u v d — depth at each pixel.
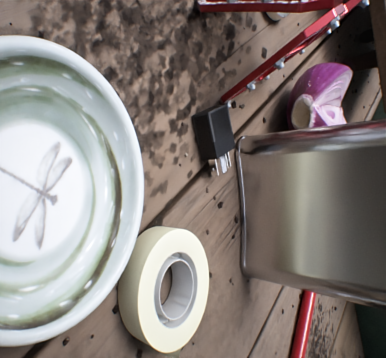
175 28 0.210
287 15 0.303
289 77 0.339
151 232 0.184
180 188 0.213
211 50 0.238
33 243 0.136
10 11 0.140
